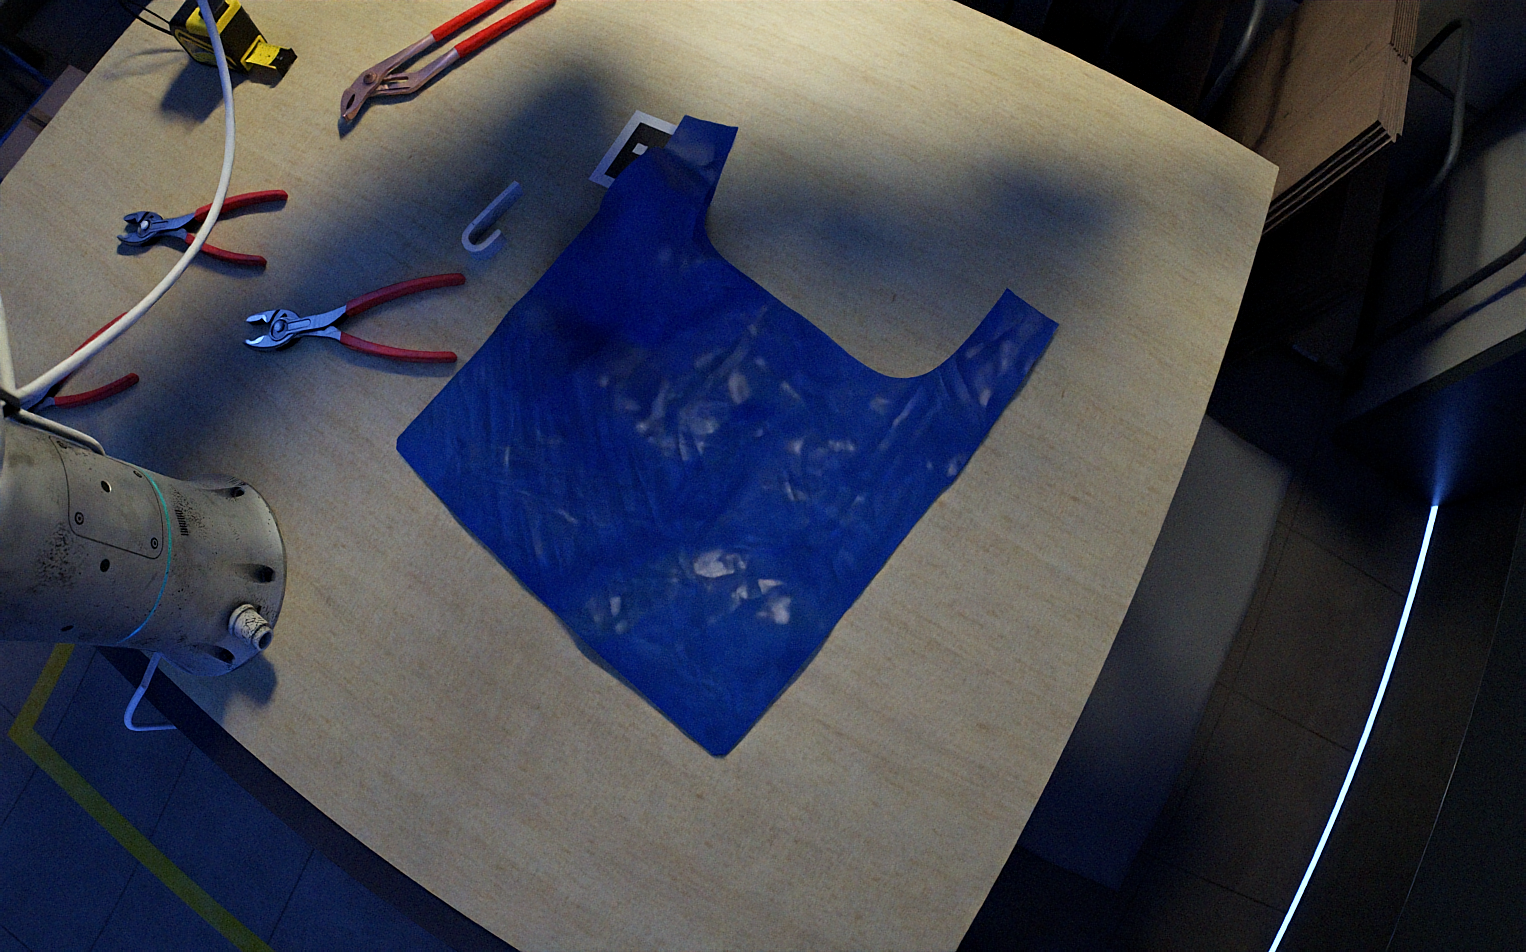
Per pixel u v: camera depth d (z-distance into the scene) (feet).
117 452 1.909
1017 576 1.846
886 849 1.689
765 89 2.182
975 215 2.082
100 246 2.084
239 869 4.104
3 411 0.915
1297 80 3.590
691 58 2.211
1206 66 3.903
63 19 5.914
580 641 1.805
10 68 5.769
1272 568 4.636
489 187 2.104
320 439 1.923
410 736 1.741
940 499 1.892
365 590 1.827
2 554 1.017
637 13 2.259
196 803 4.200
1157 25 5.163
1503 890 2.789
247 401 1.949
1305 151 3.169
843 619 1.822
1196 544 4.660
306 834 1.676
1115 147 2.146
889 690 1.781
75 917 3.965
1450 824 3.254
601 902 1.652
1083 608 1.826
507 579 1.839
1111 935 4.081
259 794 1.697
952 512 1.884
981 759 1.740
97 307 2.028
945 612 1.826
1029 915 4.128
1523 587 3.539
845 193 2.096
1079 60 2.225
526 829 1.692
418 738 1.740
